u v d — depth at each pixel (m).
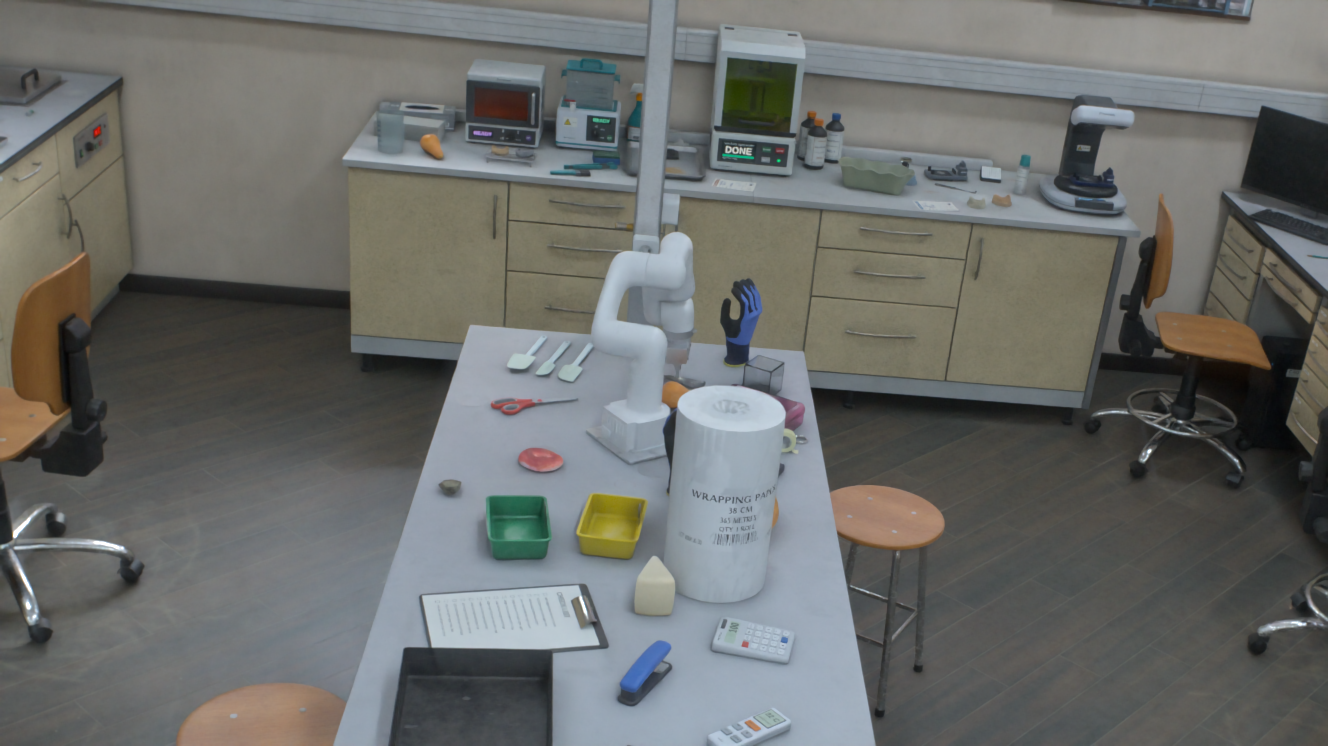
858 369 5.757
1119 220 5.644
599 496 3.258
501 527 3.179
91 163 5.487
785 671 2.838
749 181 5.546
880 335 5.655
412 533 3.125
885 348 5.724
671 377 3.936
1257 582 5.004
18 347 3.643
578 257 5.476
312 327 5.960
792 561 3.200
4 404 4.048
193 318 5.906
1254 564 5.112
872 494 4.124
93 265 5.582
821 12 5.756
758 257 5.522
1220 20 5.872
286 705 3.031
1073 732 4.140
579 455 3.517
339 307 6.156
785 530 3.314
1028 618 4.639
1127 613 4.732
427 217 5.369
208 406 5.263
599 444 3.579
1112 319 6.428
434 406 5.464
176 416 5.171
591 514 3.249
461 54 5.738
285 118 5.804
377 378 5.617
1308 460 5.919
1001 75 5.854
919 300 5.643
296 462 4.982
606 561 3.114
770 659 2.857
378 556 4.529
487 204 5.362
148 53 5.659
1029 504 5.315
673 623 2.939
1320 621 4.555
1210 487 5.603
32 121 5.077
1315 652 4.654
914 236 5.525
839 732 2.690
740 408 2.975
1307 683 4.493
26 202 4.933
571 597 2.971
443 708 2.615
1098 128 5.757
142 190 5.895
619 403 3.595
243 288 6.091
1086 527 5.211
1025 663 4.415
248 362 5.612
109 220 5.715
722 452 2.866
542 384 3.838
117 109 5.715
